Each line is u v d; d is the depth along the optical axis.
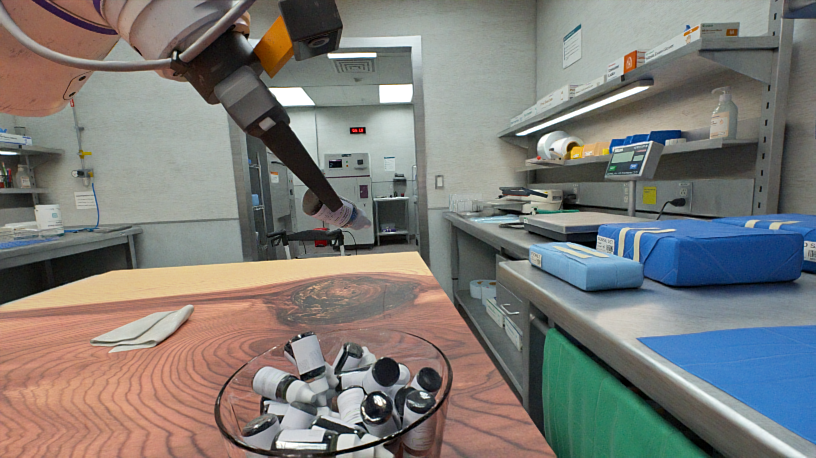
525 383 0.966
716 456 1.263
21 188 2.396
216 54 0.288
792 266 0.678
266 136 0.290
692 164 1.437
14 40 0.281
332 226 6.371
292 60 4.460
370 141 7.150
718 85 1.309
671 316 0.549
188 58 0.274
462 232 2.928
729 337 0.469
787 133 1.095
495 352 1.843
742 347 0.442
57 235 2.206
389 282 1.120
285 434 0.302
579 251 0.812
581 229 1.119
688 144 1.209
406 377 0.420
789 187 1.098
